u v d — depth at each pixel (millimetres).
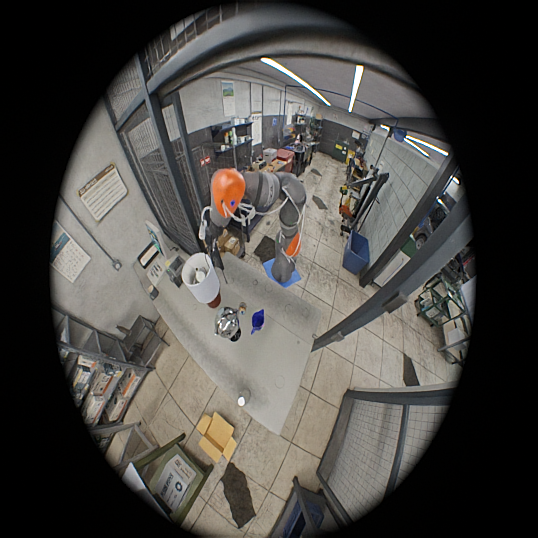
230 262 1251
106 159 617
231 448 1035
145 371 1344
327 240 2810
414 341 1603
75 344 636
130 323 1361
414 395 521
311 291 2180
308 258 2532
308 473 953
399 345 1618
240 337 922
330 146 6522
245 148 2340
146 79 234
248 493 850
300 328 957
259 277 1173
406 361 1466
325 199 3753
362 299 2093
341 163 6258
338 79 1250
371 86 967
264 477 954
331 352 1689
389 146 1986
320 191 4010
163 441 1029
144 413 1147
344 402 1285
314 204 3545
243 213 2283
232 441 1083
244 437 1191
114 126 535
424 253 189
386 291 314
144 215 1198
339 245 2750
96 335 822
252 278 1167
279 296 1086
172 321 948
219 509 715
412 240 1270
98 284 861
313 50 123
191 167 528
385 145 2228
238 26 110
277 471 990
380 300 332
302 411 1339
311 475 937
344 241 2826
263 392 747
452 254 127
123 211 950
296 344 900
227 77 1224
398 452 389
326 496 735
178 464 761
